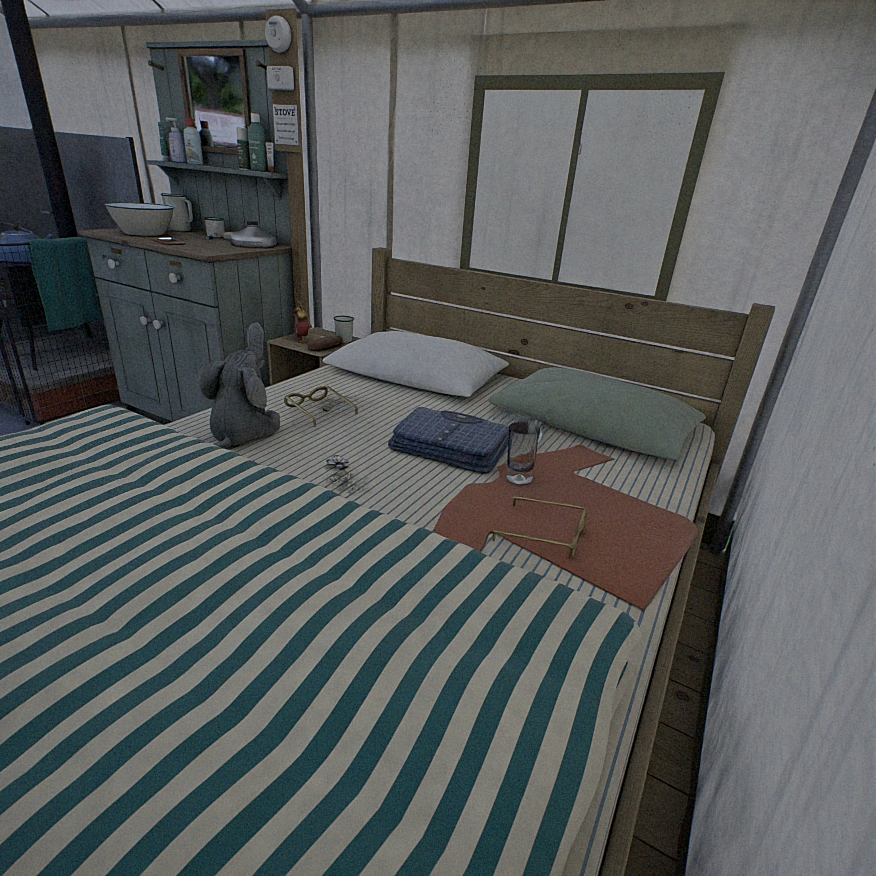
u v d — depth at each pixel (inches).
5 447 42.43
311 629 28.01
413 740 23.18
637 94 66.86
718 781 36.84
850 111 57.65
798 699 25.91
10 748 22.28
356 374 76.03
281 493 39.11
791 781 23.95
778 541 39.97
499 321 78.98
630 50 64.99
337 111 86.55
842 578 24.18
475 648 28.24
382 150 84.69
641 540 44.89
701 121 63.84
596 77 67.39
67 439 44.68
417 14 75.30
